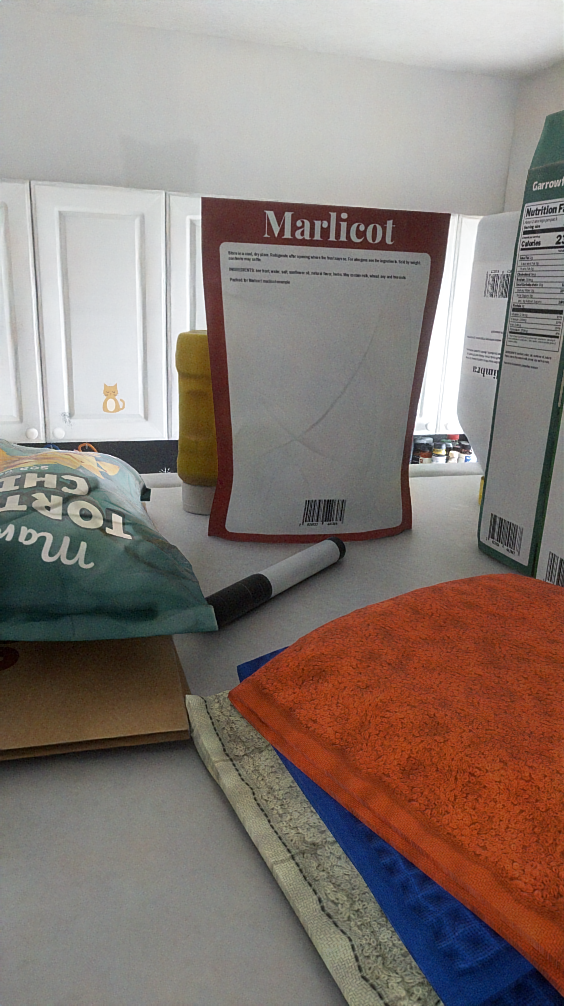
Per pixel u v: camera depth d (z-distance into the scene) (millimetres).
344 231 460
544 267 416
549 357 418
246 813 229
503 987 167
